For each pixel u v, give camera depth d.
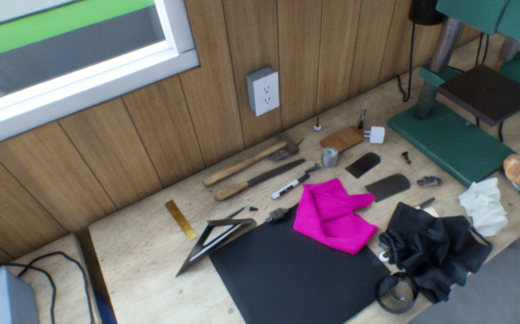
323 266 0.878
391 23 1.141
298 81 1.087
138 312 0.840
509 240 0.894
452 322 1.600
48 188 0.868
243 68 0.944
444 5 0.877
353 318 0.799
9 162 0.775
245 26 0.865
